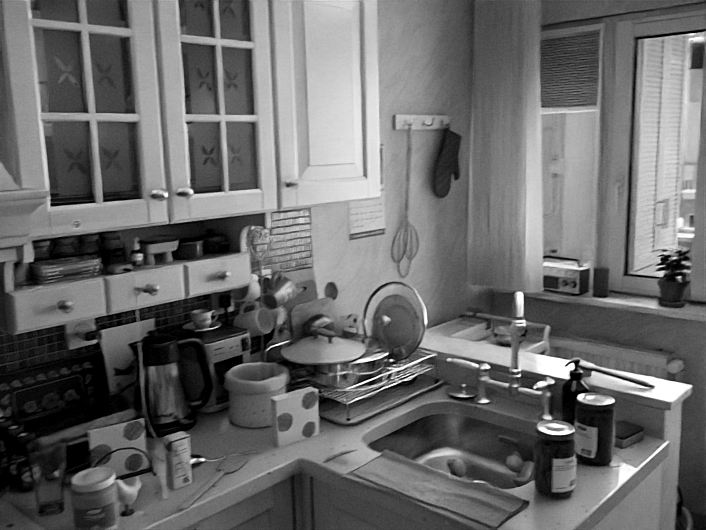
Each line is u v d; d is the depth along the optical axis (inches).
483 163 124.40
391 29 109.06
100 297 69.11
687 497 118.92
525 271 124.80
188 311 86.34
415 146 116.37
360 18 84.76
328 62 81.27
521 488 61.21
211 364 79.44
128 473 65.67
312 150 80.80
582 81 121.06
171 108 66.74
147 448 71.21
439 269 124.91
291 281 88.29
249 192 74.66
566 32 121.26
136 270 72.45
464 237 129.74
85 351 76.98
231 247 83.40
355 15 84.01
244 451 69.93
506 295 136.89
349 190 85.97
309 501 70.01
